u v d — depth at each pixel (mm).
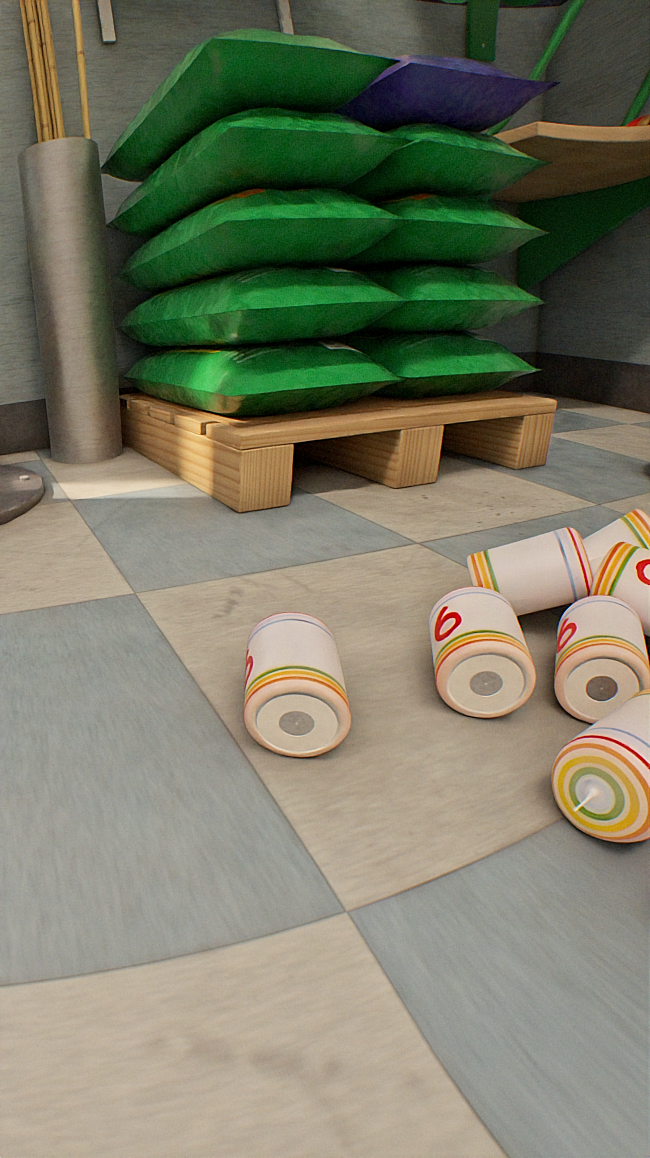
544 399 573
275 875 197
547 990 118
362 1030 129
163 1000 158
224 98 496
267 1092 119
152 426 846
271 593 416
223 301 570
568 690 222
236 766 257
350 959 155
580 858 155
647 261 733
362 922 167
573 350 962
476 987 128
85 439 911
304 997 147
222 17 785
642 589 224
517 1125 96
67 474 871
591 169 626
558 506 474
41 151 737
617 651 198
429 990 134
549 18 765
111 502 698
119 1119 121
